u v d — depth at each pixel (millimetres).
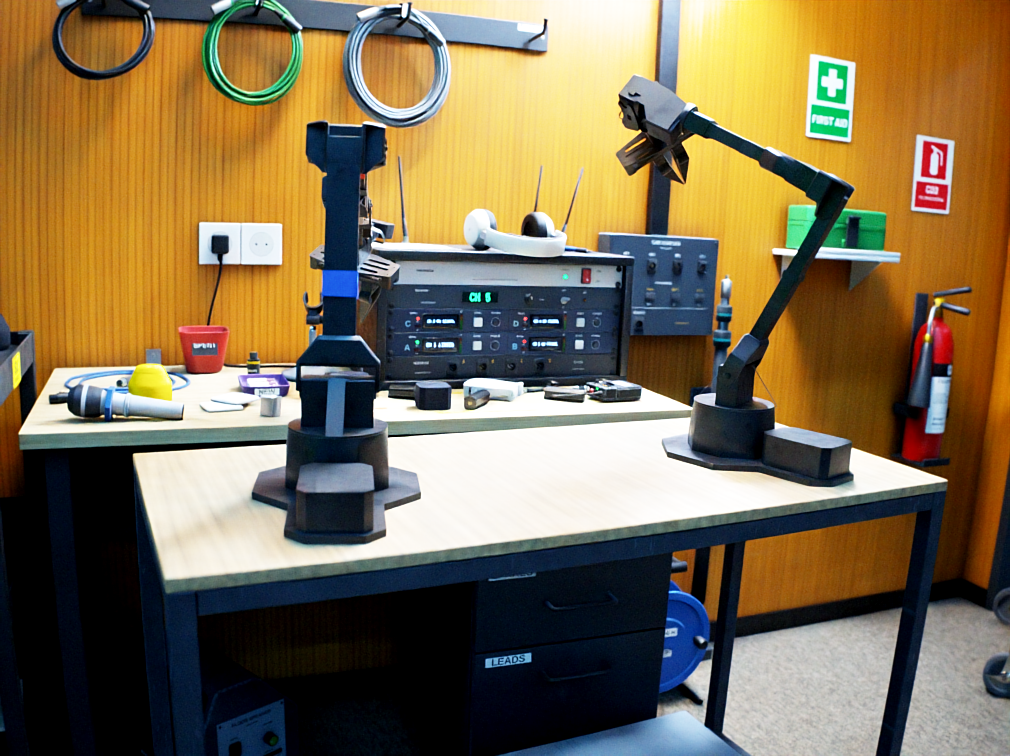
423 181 2027
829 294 2500
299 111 1898
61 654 1409
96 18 1710
